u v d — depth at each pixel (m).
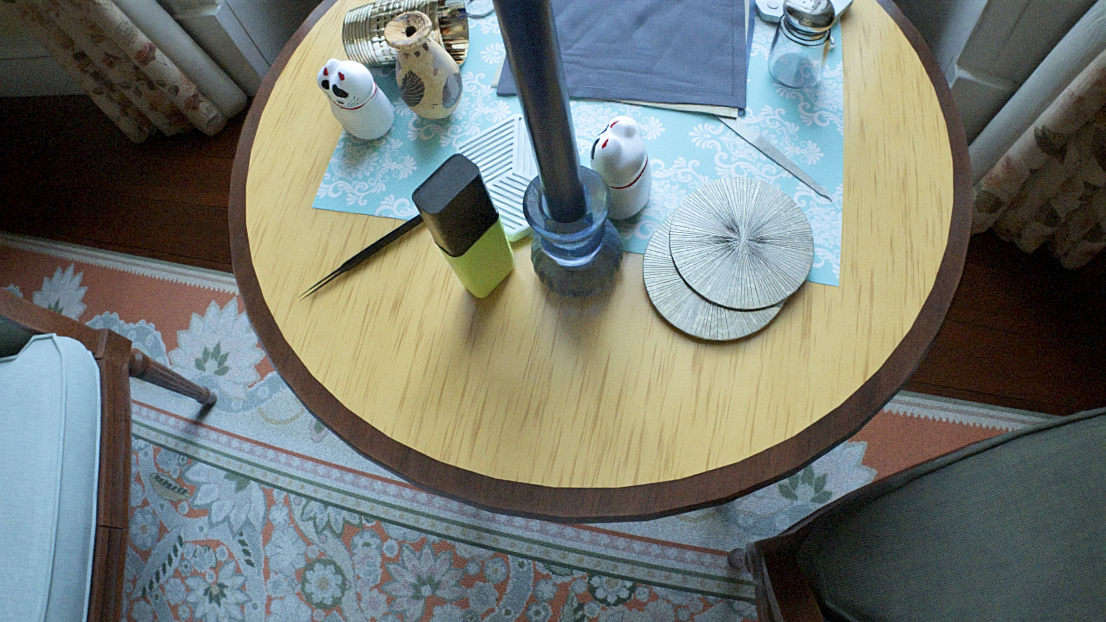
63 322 0.779
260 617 0.973
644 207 0.481
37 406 0.692
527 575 0.957
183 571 1.014
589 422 0.430
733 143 0.491
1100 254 1.009
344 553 0.999
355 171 0.525
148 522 1.053
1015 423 0.930
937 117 0.483
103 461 0.757
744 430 0.416
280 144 0.550
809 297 0.442
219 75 1.248
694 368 0.435
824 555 0.549
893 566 0.519
